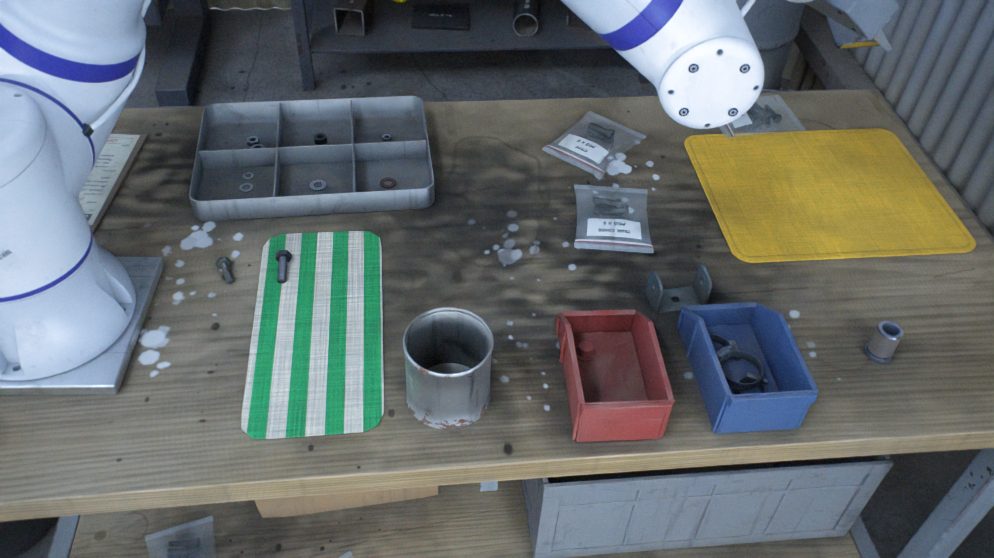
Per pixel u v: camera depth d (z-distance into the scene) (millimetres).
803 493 1399
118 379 984
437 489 1533
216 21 3262
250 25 3253
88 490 897
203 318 1072
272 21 3282
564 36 2997
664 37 776
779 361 1016
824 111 1463
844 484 1392
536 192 1277
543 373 1031
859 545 1517
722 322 1090
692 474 1322
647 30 771
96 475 910
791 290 1151
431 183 1264
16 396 978
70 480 905
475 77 3065
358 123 1377
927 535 1304
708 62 785
